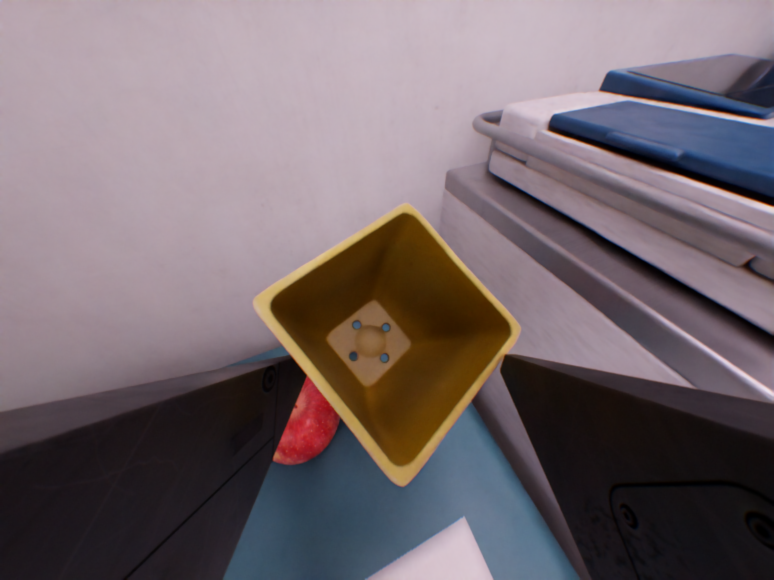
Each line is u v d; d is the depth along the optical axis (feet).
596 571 0.184
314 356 0.418
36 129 0.561
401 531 0.723
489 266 0.811
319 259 0.335
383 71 0.744
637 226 0.492
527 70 0.915
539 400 0.259
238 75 0.630
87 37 0.509
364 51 0.696
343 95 0.745
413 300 0.558
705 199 0.398
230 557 0.202
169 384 0.184
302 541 0.716
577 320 0.572
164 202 0.746
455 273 0.414
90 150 0.616
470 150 1.046
